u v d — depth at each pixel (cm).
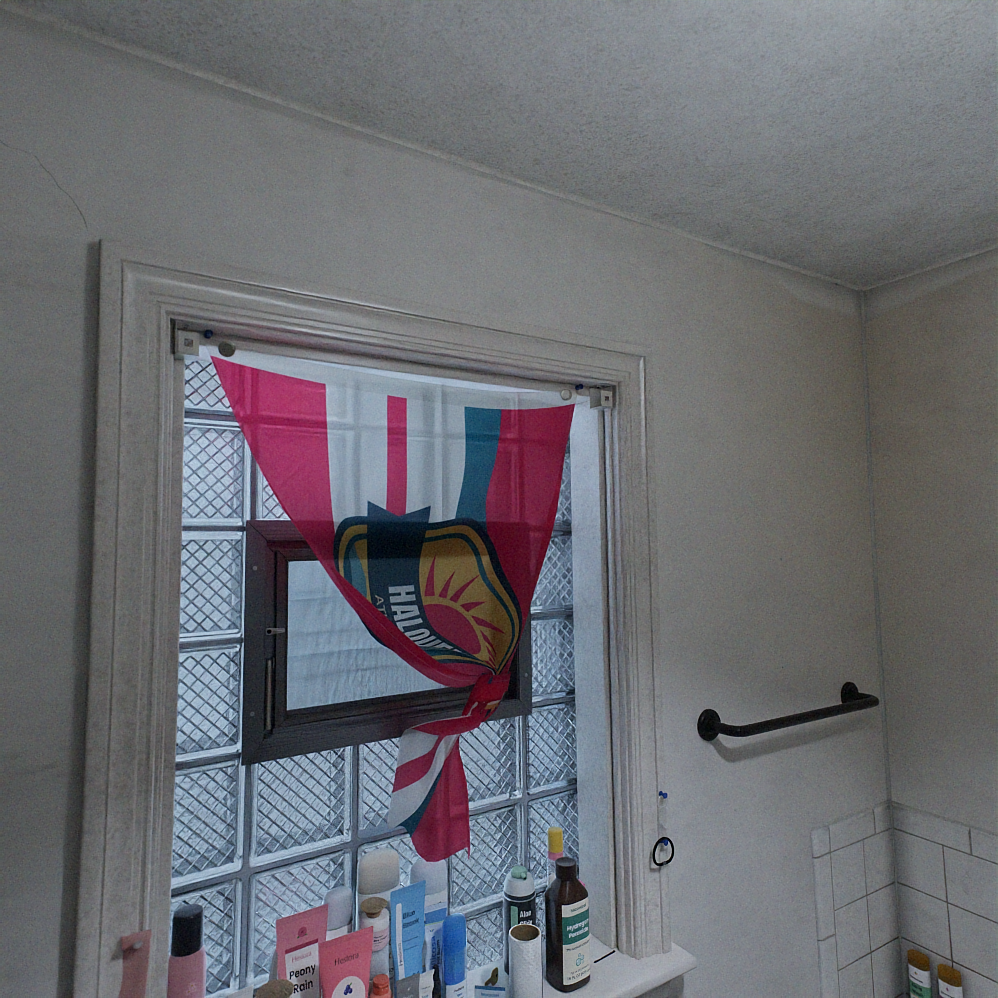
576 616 126.8
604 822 119.1
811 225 131.3
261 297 88.0
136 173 82.5
